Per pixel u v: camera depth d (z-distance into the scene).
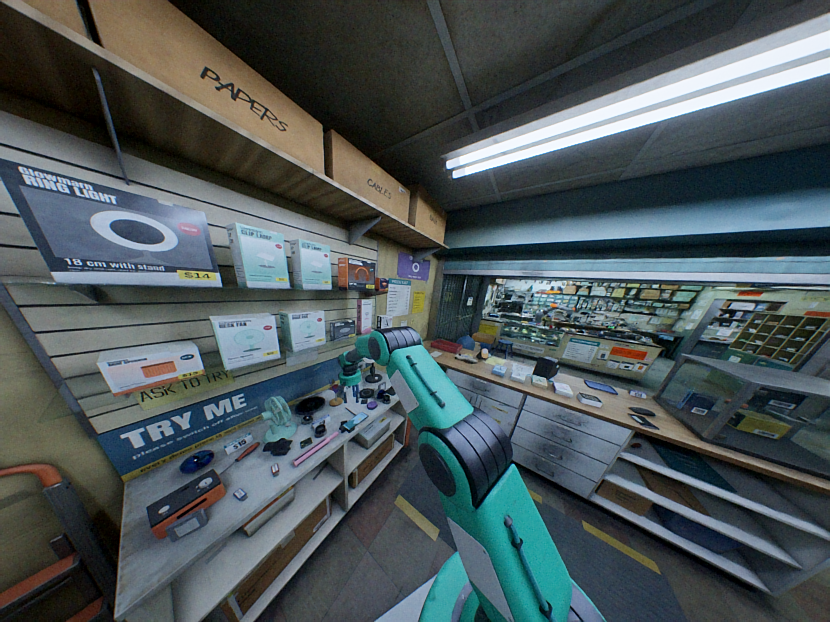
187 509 0.465
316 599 0.729
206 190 0.531
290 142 0.471
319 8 0.405
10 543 0.441
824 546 0.707
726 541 0.861
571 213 1.028
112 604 0.509
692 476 0.893
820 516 0.733
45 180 0.279
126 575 0.387
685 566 0.898
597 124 0.516
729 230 0.768
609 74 0.485
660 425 0.926
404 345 0.383
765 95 0.506
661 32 0.403
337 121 0.690
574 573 0.846
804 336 2.284
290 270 0.765
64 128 0.373
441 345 1.799
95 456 0.506
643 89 0.423
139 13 0.284
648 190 0.863
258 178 0.566
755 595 0.822
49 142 0.358
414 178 1.019
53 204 0.287
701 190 0.785
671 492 0.985
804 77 0.358
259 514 0.660
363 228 0.875
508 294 6.333
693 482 0.864
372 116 0.658
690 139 0.656
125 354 0.399
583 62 0.462
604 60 0.457
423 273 1.684
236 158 0.475
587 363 3.154
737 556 0.896
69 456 0.474
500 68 0.489
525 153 0.609
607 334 3.120
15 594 0.411
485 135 0.592
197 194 0.519
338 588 0.759
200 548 0.432
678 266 1.033
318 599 0.729
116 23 0.272
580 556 0.903
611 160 0.782
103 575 0.498
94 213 0.316
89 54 0.262
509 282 6.407
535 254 1.393
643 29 0.399
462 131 0.693
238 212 0.603
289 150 0.473
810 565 0.722
